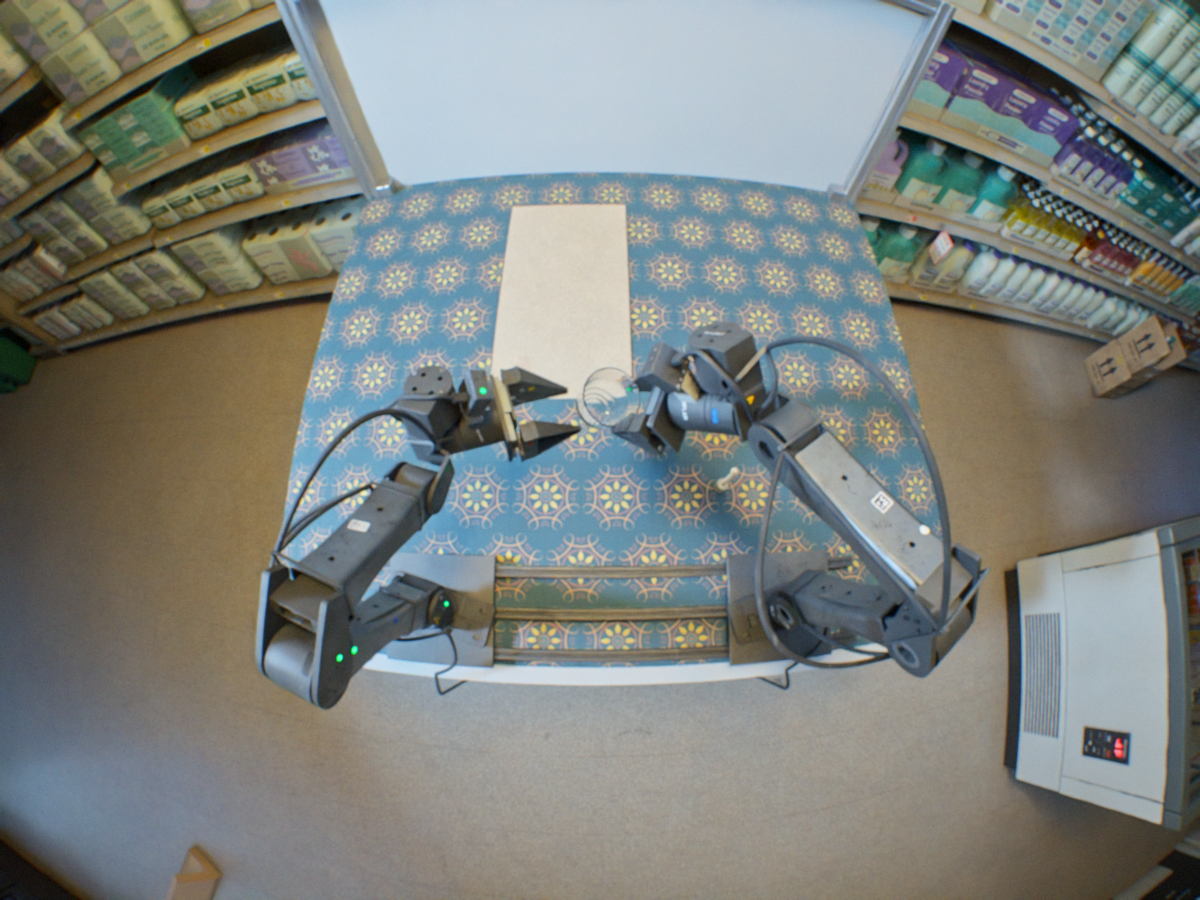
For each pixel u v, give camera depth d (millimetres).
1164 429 1757
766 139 949
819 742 1333
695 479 833
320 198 1318
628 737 1353
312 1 526
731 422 512
